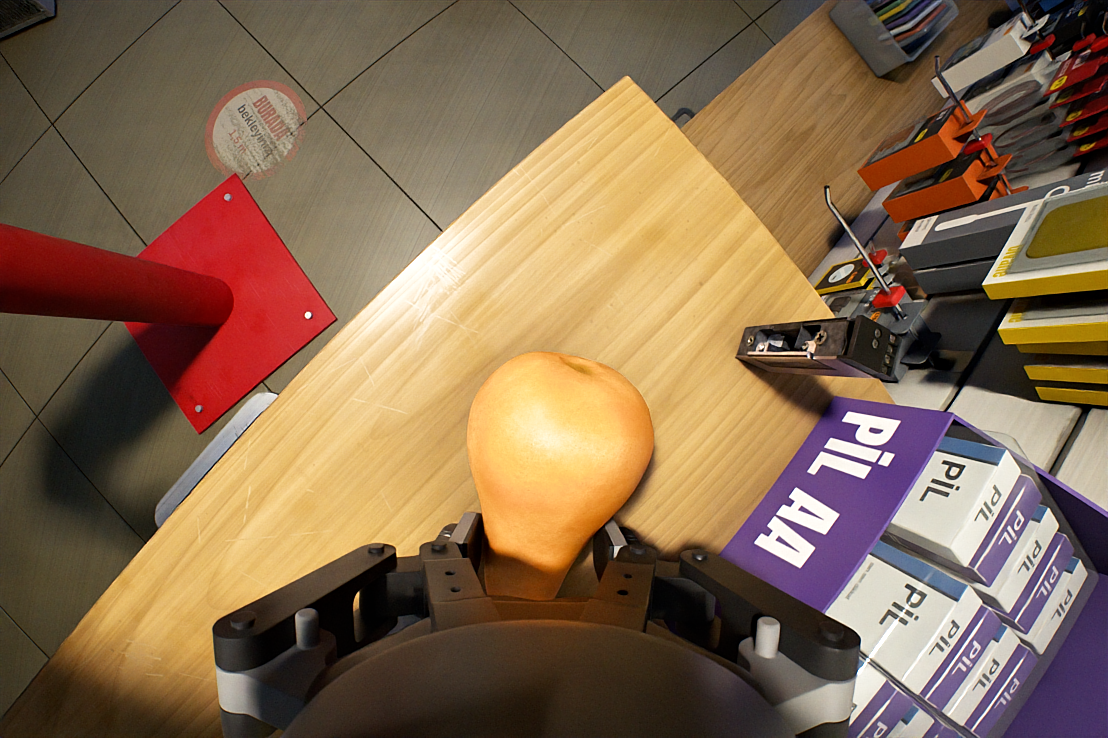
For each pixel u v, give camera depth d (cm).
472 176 104.9
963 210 35.8
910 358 36.3
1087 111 32.0
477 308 18.5
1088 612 12.7
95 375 92.1
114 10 90.8
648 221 19.4
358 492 17.8
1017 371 27.6
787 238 72.8
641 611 7.6
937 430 14.3
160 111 93.8
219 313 91.4
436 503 18.3
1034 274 19.5
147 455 94.2
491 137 105.4
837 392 20.9
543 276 18.8
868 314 38.3
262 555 17.3
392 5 101.6
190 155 95.2
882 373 13.0
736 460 20.1
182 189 95.1
